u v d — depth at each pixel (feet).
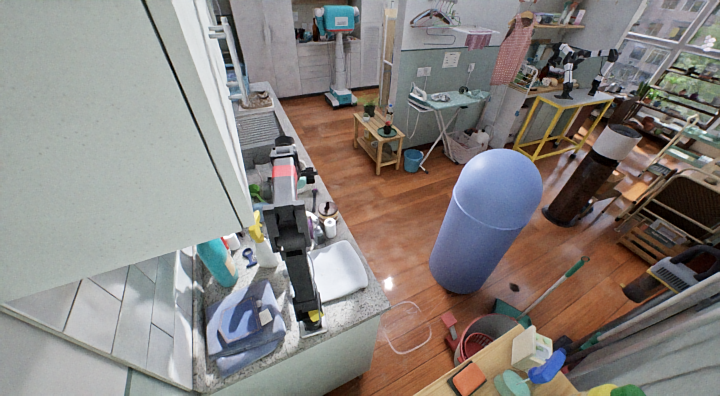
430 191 8.827
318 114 12.841
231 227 1.131
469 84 9.672
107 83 0.641
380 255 6.794
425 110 7.716
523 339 2.345
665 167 10.014
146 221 0.928
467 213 4.599
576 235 7.632
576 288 6.289
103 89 0.644
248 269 3.018
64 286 1.138
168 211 0.945
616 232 7.802
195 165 0.885
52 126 0.640
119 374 1.346
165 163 0.834
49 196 0.733
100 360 1.254
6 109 0.580
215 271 2.577
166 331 1.874
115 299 1.446
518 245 7.248
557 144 11.407
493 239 4.600
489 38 7.555
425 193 8.736
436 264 6.091
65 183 0.733
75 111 0.644
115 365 1.339
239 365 2.240
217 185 0.973
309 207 3.837
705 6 11.232
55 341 1.054
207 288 2.810
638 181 9.980
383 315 5.617
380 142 8.393
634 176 10.237
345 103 13.342
